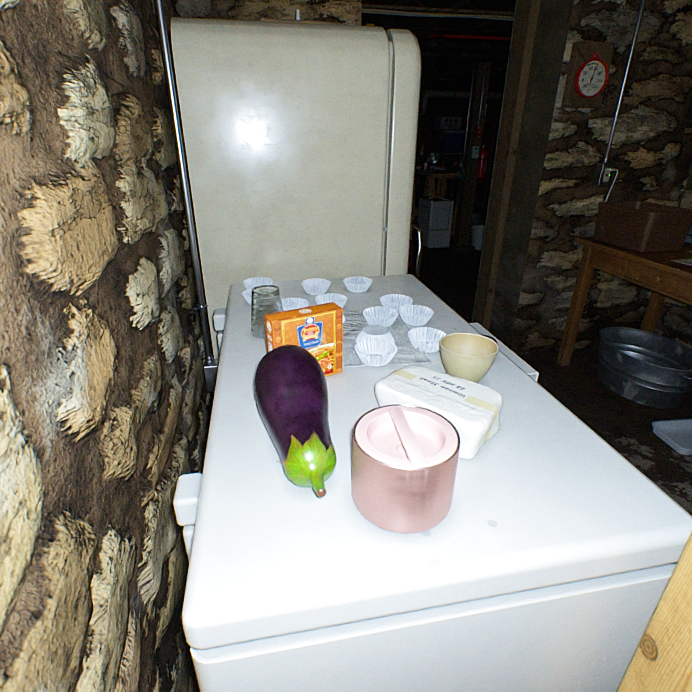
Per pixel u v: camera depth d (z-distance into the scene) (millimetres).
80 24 681
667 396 2214
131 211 878
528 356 2795
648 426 2123
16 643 410
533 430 664
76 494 575
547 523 504
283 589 430
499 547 475
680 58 2199
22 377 475
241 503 530
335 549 472
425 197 5251
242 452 616
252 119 1243
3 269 455
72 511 568
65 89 615
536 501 535
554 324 2751
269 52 1187
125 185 860
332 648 459
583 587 504
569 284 2646
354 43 1223
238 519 508
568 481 566
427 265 4755
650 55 2164
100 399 632
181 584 1070
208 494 544
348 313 1096
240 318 1067
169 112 1347
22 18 544
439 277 4353
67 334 581
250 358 876
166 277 1178
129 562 715
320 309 762
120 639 633
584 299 2500
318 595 429
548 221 2462
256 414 700
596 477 573
